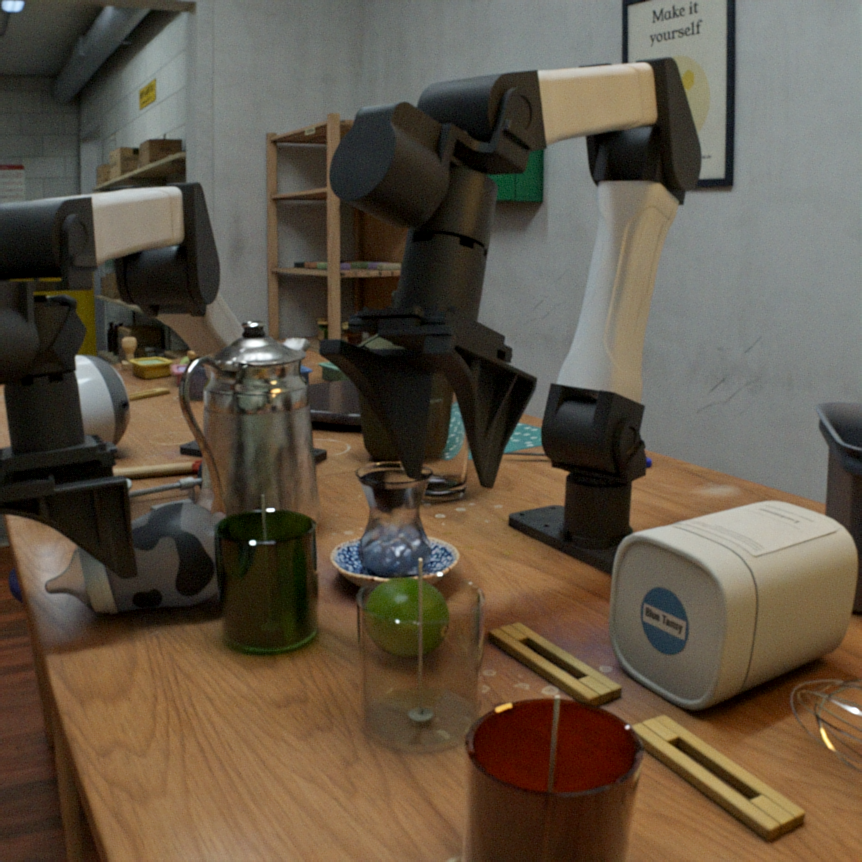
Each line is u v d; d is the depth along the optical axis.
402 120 0.514
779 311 1.942
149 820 0.404
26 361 0.550
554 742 0.338
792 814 0.395
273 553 0.573
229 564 0.579
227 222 3.427
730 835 0.393
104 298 5.471
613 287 0.743
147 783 0.435
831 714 0.469
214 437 0.792
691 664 0.506
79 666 0.560
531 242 2.734
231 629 0.591
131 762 0.454
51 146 7.274
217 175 3.365
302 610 0.594
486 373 0.561
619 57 2.281
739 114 1.960
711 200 2.078
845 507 0.664
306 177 3.564
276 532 0.642
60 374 0.596
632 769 0.318
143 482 1.006
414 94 3.245
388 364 0.596
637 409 0.759
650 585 0.534
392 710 0.510
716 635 0.486
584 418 0.739
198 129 3.278
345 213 3.690
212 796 0.428
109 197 0.668
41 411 0.585
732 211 2.025
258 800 0.427
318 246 3.655
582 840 0.309
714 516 0.567
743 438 2.080
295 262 3.483
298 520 0.633
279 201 3.524
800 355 1.904
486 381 0.562
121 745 0.470
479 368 0.535
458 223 0.557
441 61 3.056
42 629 0.612
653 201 0.736
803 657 0.532
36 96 7.109
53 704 0.543
